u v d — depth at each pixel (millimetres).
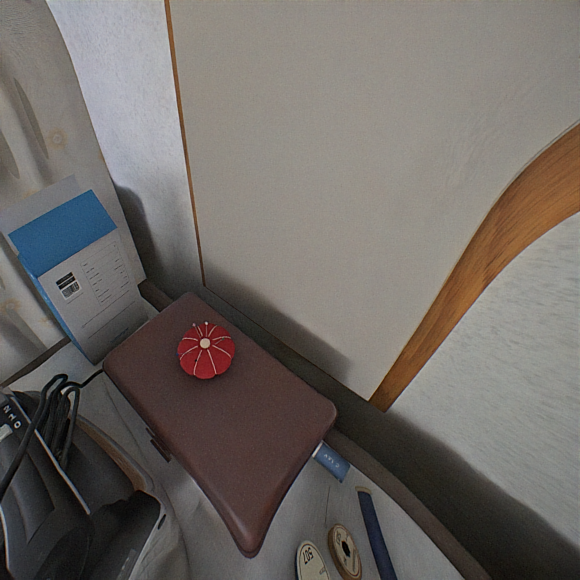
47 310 616
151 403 397
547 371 317
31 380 525
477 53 201
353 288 381
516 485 425
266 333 667
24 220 428
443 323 336
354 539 378
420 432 488
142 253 941
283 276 464
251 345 452
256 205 423
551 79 194
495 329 319
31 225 397
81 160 571
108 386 521
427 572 374
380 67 238
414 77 226
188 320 488
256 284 526
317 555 337
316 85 282
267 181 386
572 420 335
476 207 242
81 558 269
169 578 353
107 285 497
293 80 295
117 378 427
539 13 189
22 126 469
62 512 285
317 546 373
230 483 327
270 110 330
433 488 546
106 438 425
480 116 213
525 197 235
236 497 318
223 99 366
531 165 225
